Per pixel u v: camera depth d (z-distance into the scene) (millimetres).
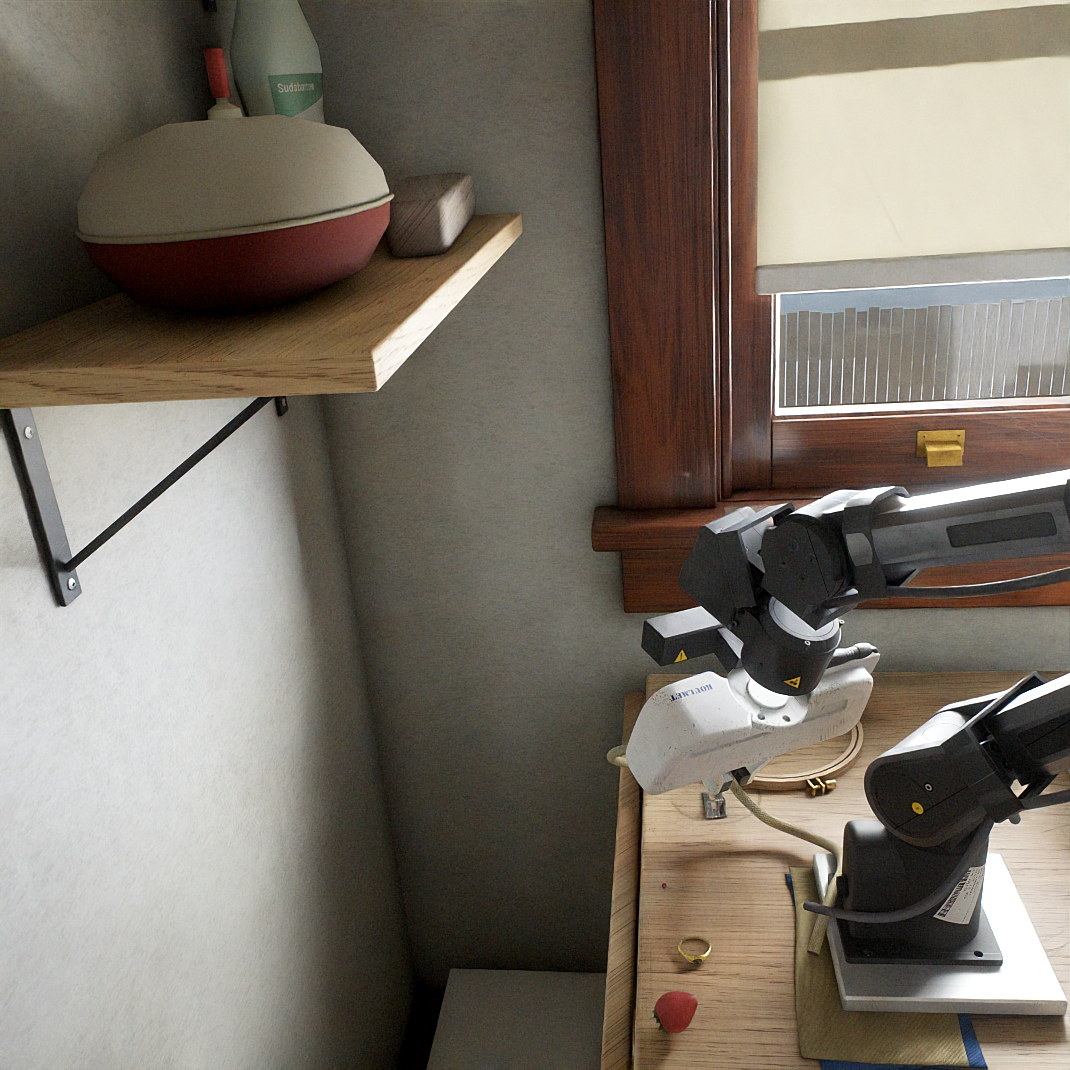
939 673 1028
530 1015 1160
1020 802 576
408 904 1280
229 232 472
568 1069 1092
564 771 1174
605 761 1163
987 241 913
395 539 1082
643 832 847
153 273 484
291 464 945
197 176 473
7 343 524
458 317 981
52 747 576
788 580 671
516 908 1263
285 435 933
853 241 925
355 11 886
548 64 885
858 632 1065
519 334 981
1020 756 593
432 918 1284
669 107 871
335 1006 1023
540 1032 1138
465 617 1109
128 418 666
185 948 722
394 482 1056
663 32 849
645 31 850
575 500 1042
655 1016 663
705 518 986
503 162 921
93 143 634
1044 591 1005
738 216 946
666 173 892
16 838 543
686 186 894
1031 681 648
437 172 931
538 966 1296
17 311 556
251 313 548
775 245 934
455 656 1130
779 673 716
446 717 1163
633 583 1051
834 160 901
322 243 510
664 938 740
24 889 549
